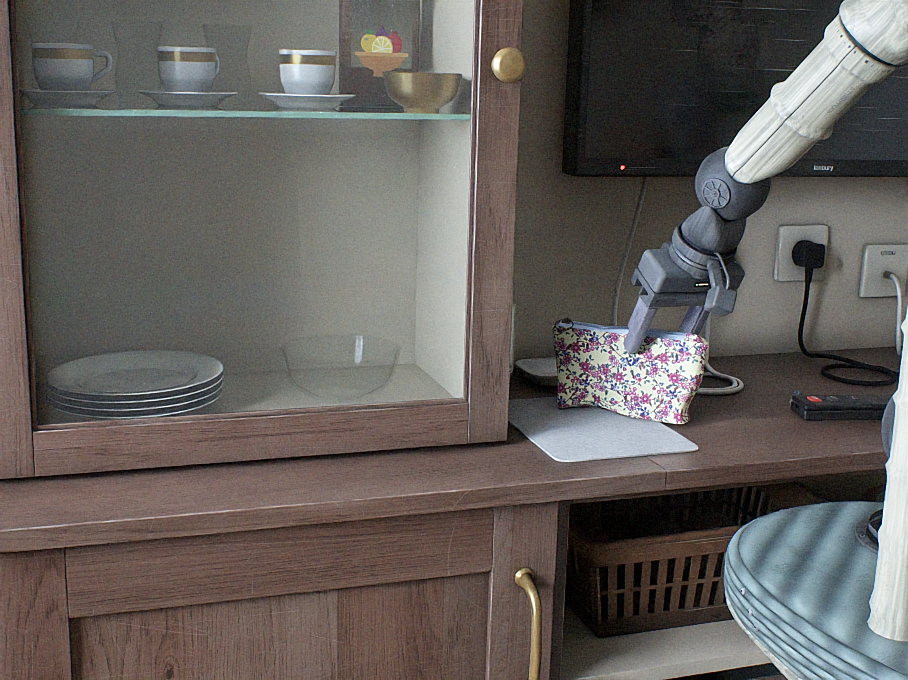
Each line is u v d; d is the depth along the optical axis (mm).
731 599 1016
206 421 1138
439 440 1222
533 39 1486
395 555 1125
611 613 1342
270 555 1084
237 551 1073
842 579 976
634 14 1415
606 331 1356
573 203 1555
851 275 1723
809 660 894
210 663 1098
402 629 1155
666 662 1302
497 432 1241
